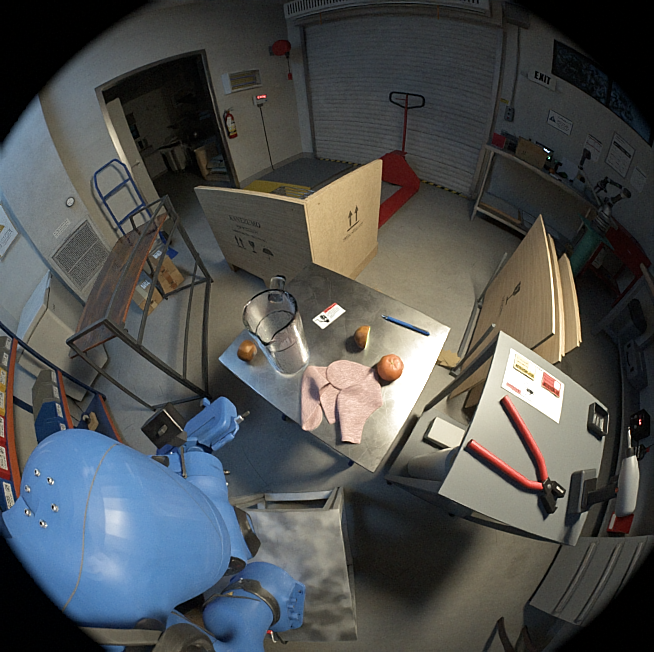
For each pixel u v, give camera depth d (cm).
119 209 149.7
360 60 143.2
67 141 52.2
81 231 111.9
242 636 11.8
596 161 78.2
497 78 86.3
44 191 55.8
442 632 44.5
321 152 297.2
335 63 157.0
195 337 148.8
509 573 58.2
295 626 25.7
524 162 115.8
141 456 8.6
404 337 61.9
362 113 213.2
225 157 224.9
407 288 158.6
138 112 256.8
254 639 12.0
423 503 92.1
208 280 168.7
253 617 17.2
